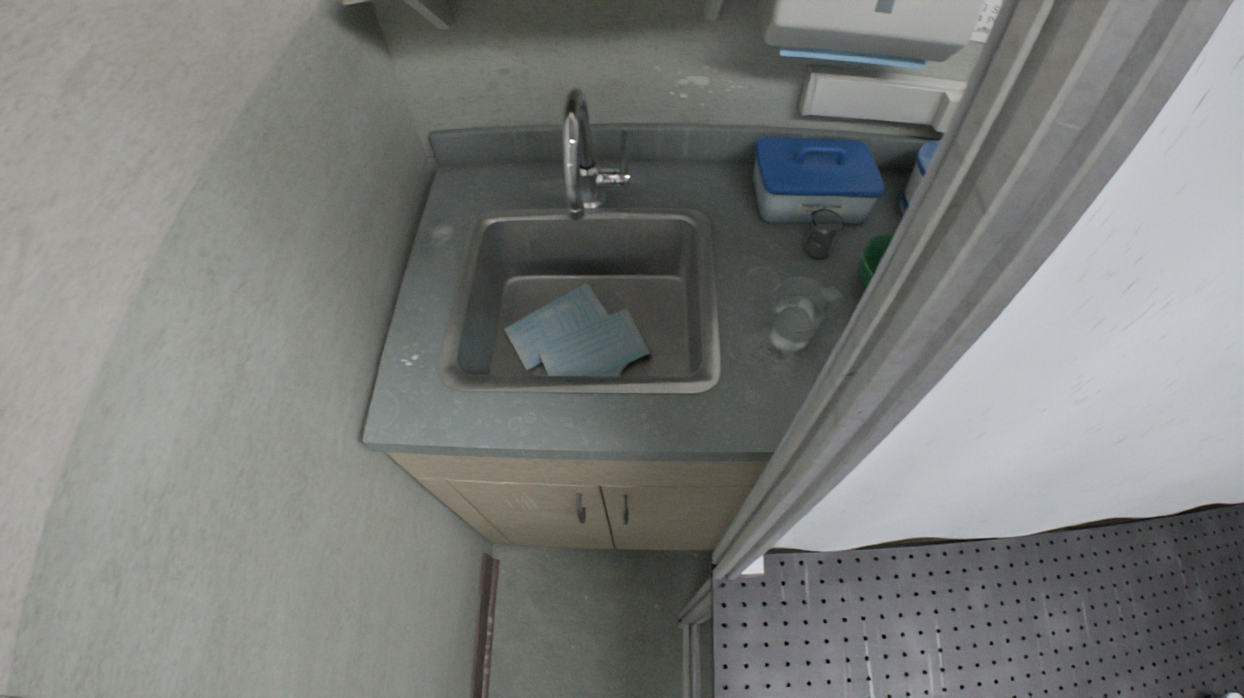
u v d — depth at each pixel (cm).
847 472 30.2
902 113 89.3
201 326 47.8
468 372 88.7
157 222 41.1
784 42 72.7
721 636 64.4
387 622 87.2
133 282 38.8
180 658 41.4
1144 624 60.0
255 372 56.6
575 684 138.0
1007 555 67.0
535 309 106.1
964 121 13.3
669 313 104.9
